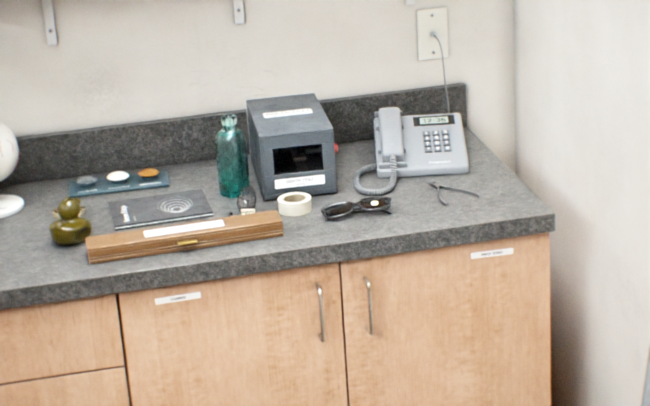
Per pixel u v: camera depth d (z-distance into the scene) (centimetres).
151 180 298.6
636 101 253.3
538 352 280.6
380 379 275.5
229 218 267.7
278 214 268.1
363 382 274.9
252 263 259.1
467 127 322.3
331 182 284.1
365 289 268.3
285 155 305.0
